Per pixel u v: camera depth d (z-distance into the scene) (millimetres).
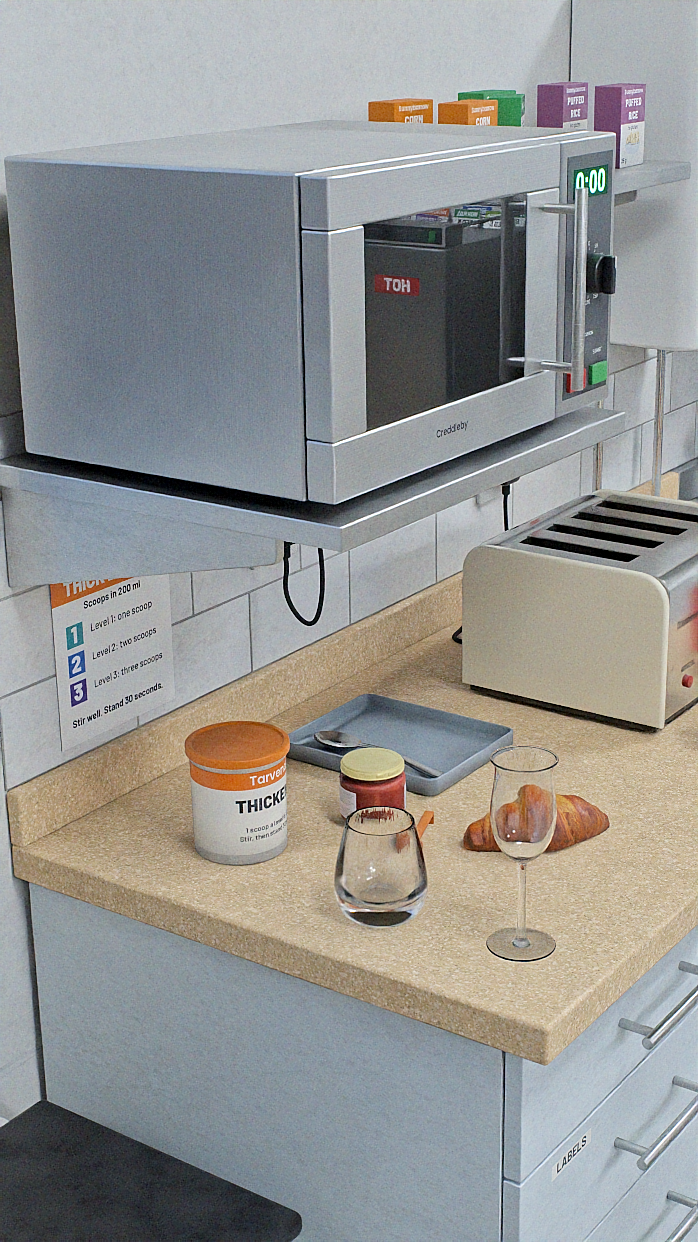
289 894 1757
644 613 2061
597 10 2462
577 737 2110
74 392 1663
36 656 1847
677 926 1719
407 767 2029
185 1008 1798
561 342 1795
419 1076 1639
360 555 2299
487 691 2224
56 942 1886
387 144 1688
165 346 1584
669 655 2078
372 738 2109
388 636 2357
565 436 1808
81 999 1888
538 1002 1564
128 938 1818
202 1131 1835
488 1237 1646
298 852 1842
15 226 1648
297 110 2041
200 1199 1718
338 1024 1680
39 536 1750
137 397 1620
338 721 2151
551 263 1751
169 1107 1855
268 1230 1674
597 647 2110
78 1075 1927
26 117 1710
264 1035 1742
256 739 1827
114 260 1591
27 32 1692
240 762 1773
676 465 3023
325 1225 1768
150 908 1770
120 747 1956
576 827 1838
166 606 2000
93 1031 1892
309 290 1478
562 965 1623
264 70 1982
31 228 1637
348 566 2283
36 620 1838
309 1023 1702
